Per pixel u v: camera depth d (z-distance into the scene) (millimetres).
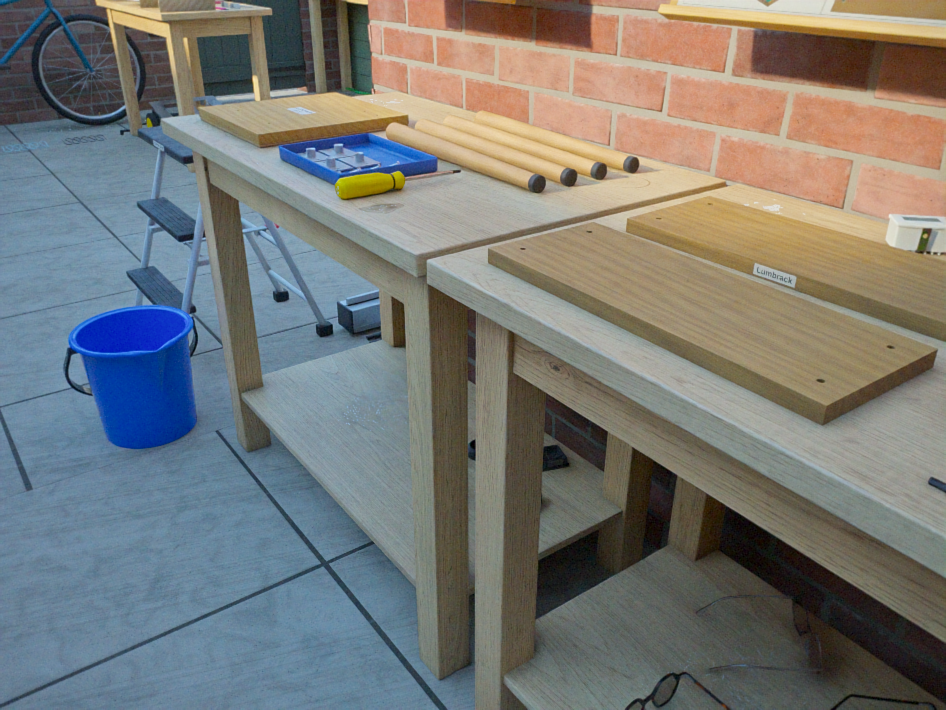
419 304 1043
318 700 1303
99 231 3364
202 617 1463
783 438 593
